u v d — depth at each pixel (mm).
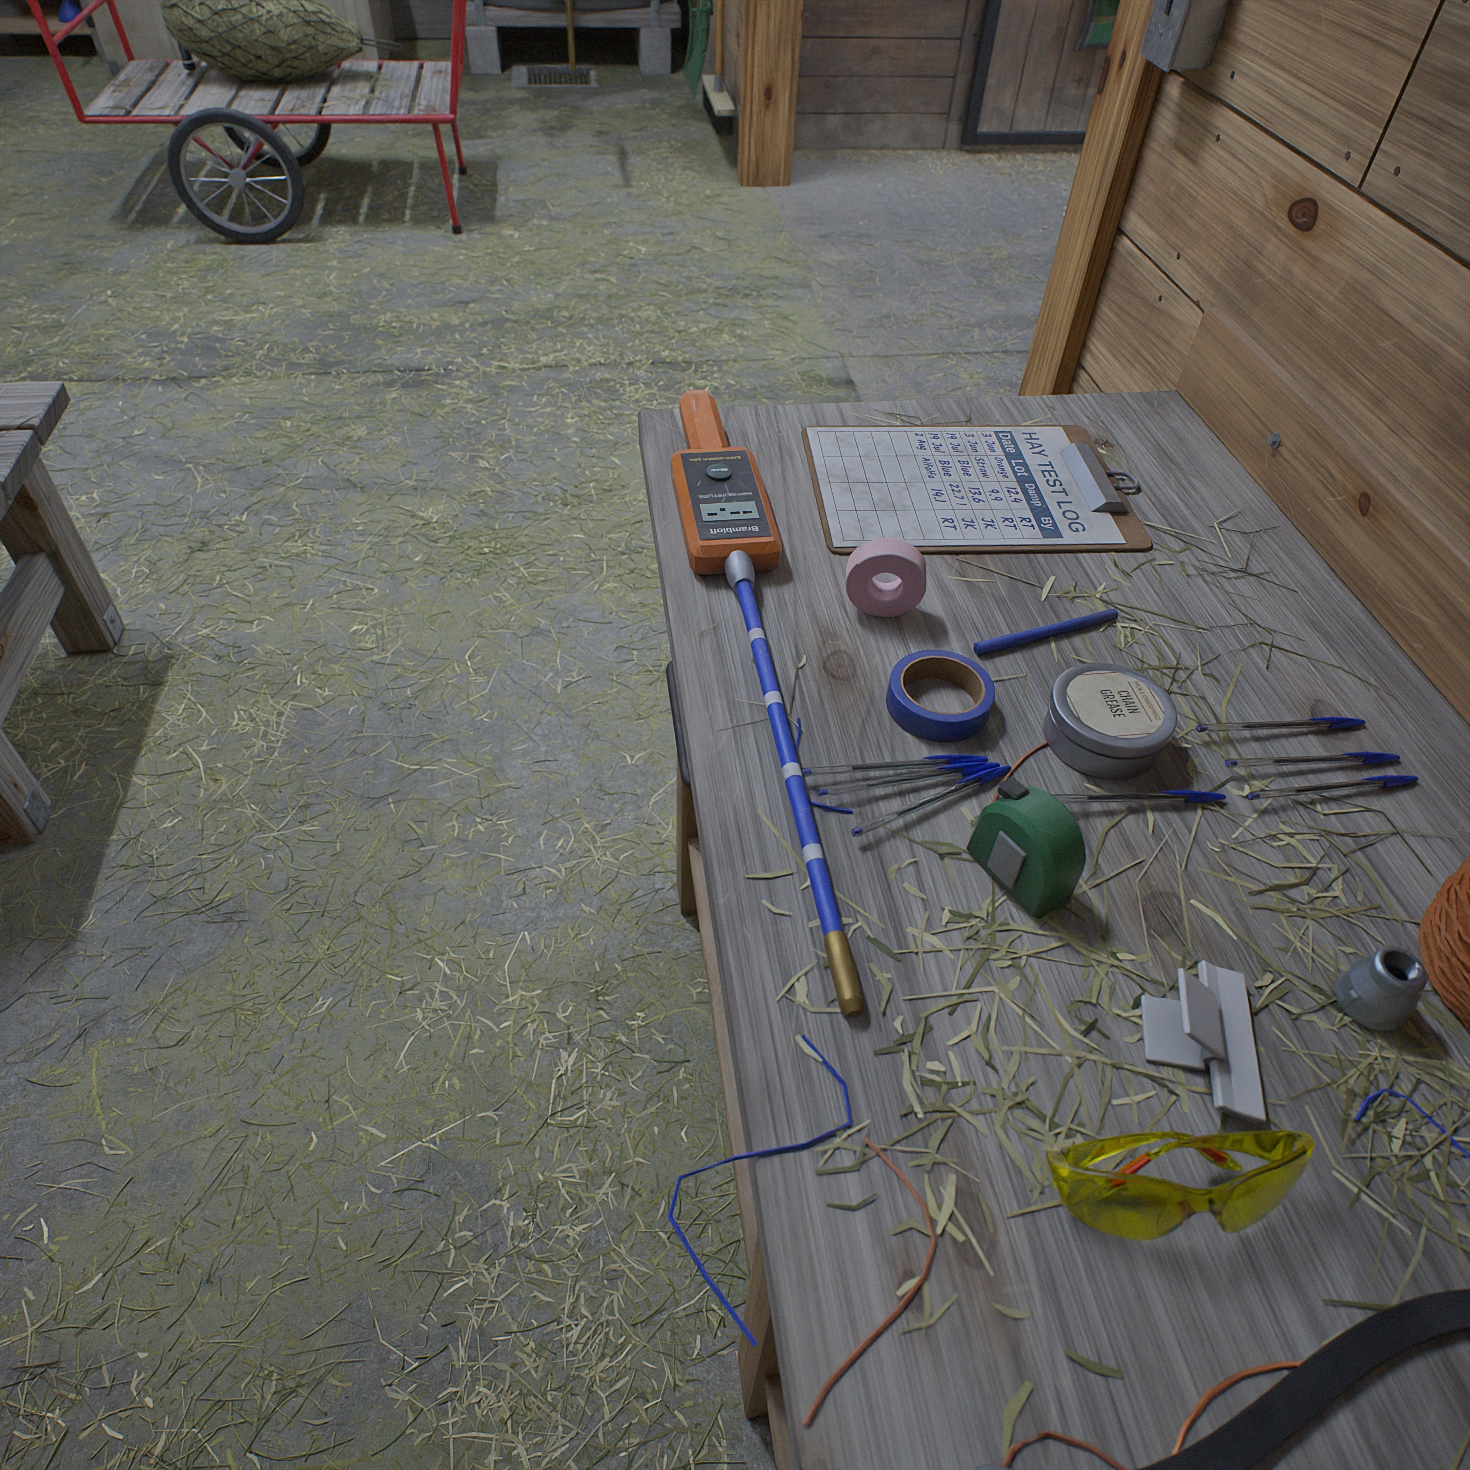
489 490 2534
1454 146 848
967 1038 641
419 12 5211
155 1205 1368
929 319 3285
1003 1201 574
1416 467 912
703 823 753
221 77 3515
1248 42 1088
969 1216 568
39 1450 1181
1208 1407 510
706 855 737
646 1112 1478
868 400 2914
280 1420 1209
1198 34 1127
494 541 2395
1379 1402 514
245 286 3260
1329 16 973
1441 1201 584
